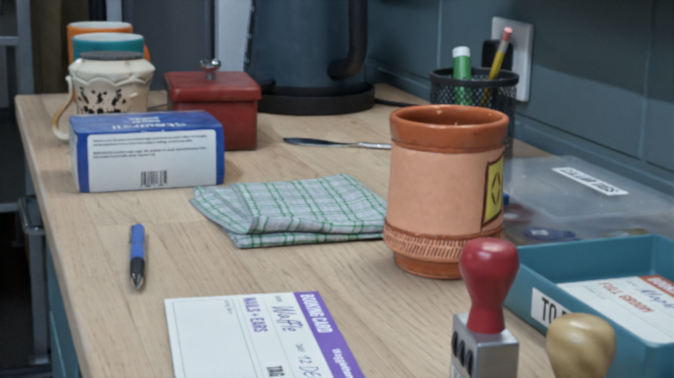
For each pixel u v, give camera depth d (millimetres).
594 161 1038
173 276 710
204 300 662
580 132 1059
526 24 1131
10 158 3011
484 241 518
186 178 934
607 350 452
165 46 1890
